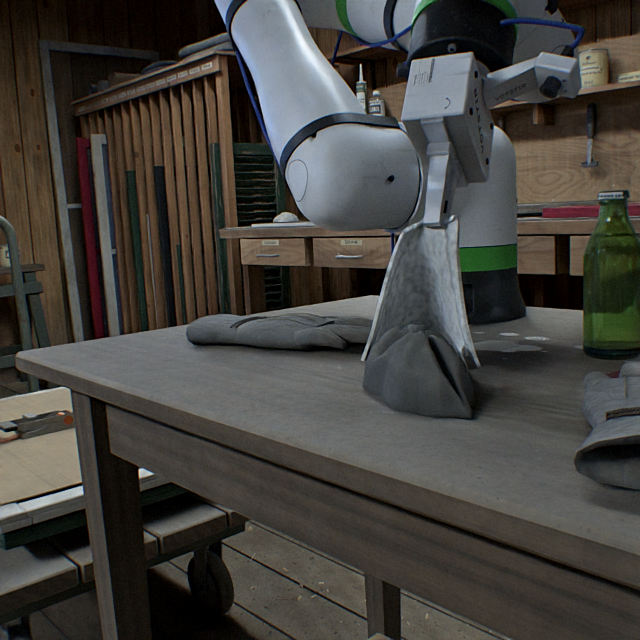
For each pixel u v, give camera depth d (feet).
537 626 1.448
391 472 1.403
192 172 11.724
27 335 8.052
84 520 4.306
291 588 5.916
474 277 3.017
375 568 1.789
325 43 12.783
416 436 1.587
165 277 12.583
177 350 2.776
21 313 8.026
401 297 2.252
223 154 10.900
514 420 1.665
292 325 2.657
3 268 13.170
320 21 3.667
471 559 1.554
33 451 5.093
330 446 1.550
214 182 11.117
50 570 4.076
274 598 5.773
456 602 1.604
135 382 2.260
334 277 13.450
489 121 2.291
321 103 2.820
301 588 5.908
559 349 2.428
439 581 1.634
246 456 2.148
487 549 1.518
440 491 1.309
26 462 4.861
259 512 2.138
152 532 4.550
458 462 1.413
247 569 6.275
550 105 9.317
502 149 3.009
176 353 2.715
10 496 4.253
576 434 1.541
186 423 1.954
